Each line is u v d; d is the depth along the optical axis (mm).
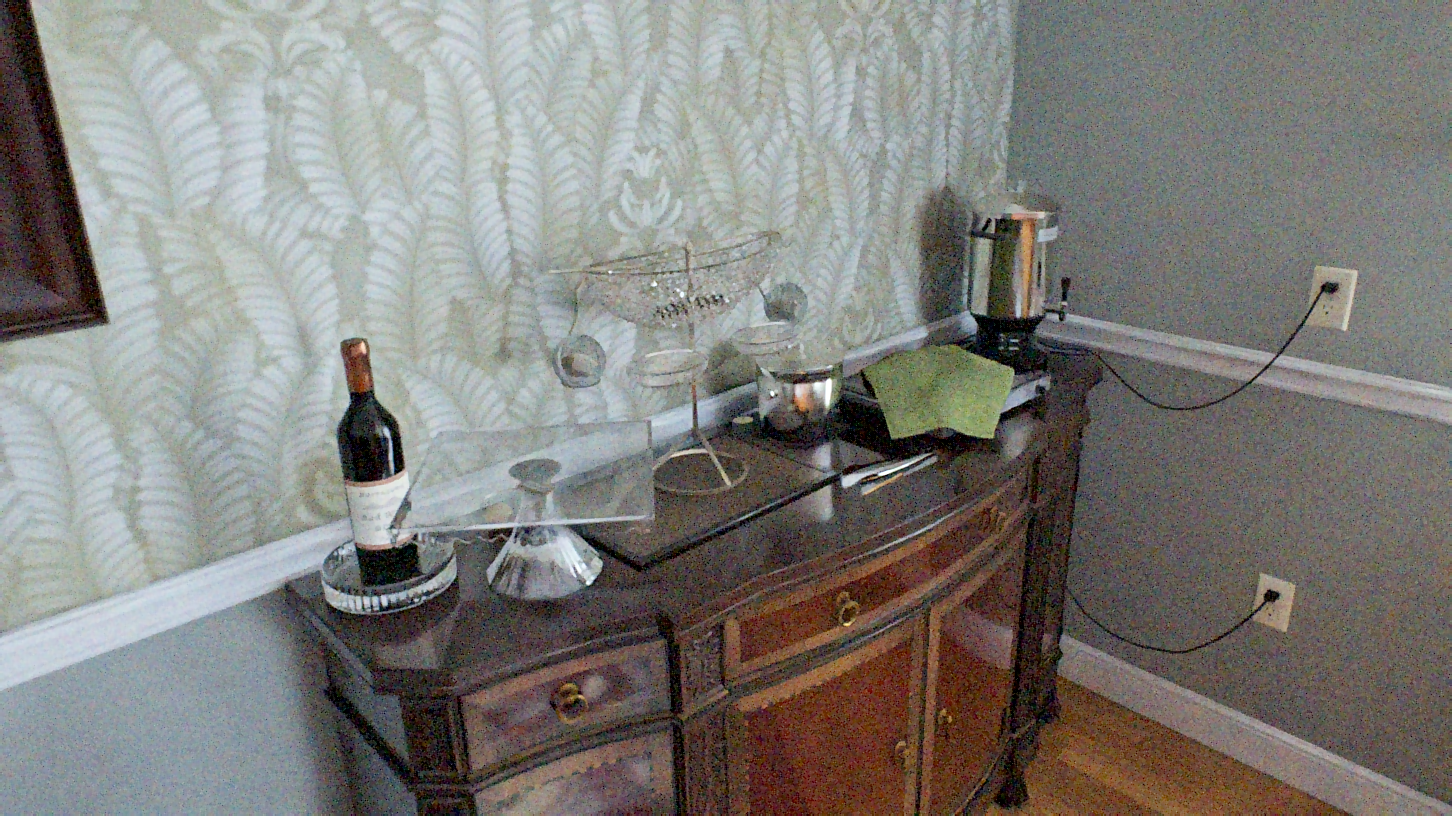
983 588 1659
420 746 1142
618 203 1516
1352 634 1929
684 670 1234
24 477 1063
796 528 1367
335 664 1287
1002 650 1808
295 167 1179
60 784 1161
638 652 1222
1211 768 2139
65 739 1154
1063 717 2310
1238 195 1883
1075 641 2411
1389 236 1717
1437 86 1614
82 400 1084
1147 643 2270
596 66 1432
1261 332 1914
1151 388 2109
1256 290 1902
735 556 1296
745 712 1345
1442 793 1880
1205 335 1996
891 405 1680
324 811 1414
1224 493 2048
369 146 1234
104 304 1039
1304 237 1816
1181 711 2233
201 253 1131
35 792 1145
